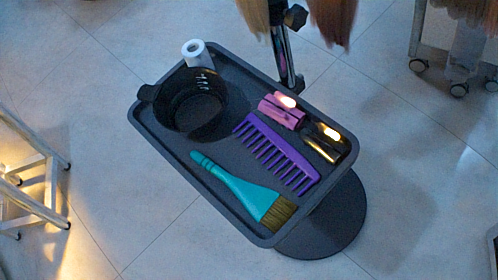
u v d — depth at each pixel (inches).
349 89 57.05
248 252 48.86
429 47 49.97
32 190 61.55
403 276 42.77
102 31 77.34
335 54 60.72
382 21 62.10
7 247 57.12
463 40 40.26
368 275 43.99
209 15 71.55
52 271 53.20
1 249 57.21
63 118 67.72
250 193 23.02
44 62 77.94
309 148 24.05
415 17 46.13
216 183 24.31
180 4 75.27
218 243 50.29
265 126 25.05
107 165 60.21
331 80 58.50
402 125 52.33
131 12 78.01
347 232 46.26
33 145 53.28
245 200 22.93
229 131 25.91
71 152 63.32
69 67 74.42
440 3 9.24
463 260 41.40
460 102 51.74
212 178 24.54
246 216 22.85
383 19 62.27
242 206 23.21
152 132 27.26
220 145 25.55
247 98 26.86
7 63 83.06
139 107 27.98
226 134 25.85
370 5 64.44
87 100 68.29
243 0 19.36
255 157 24.58
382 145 51.65
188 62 26.61
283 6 19.91
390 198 47.92
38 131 67.93
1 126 72.03
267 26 19.86
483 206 43.83
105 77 70.01
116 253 52.60
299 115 23.98
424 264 42.74
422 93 53.95
